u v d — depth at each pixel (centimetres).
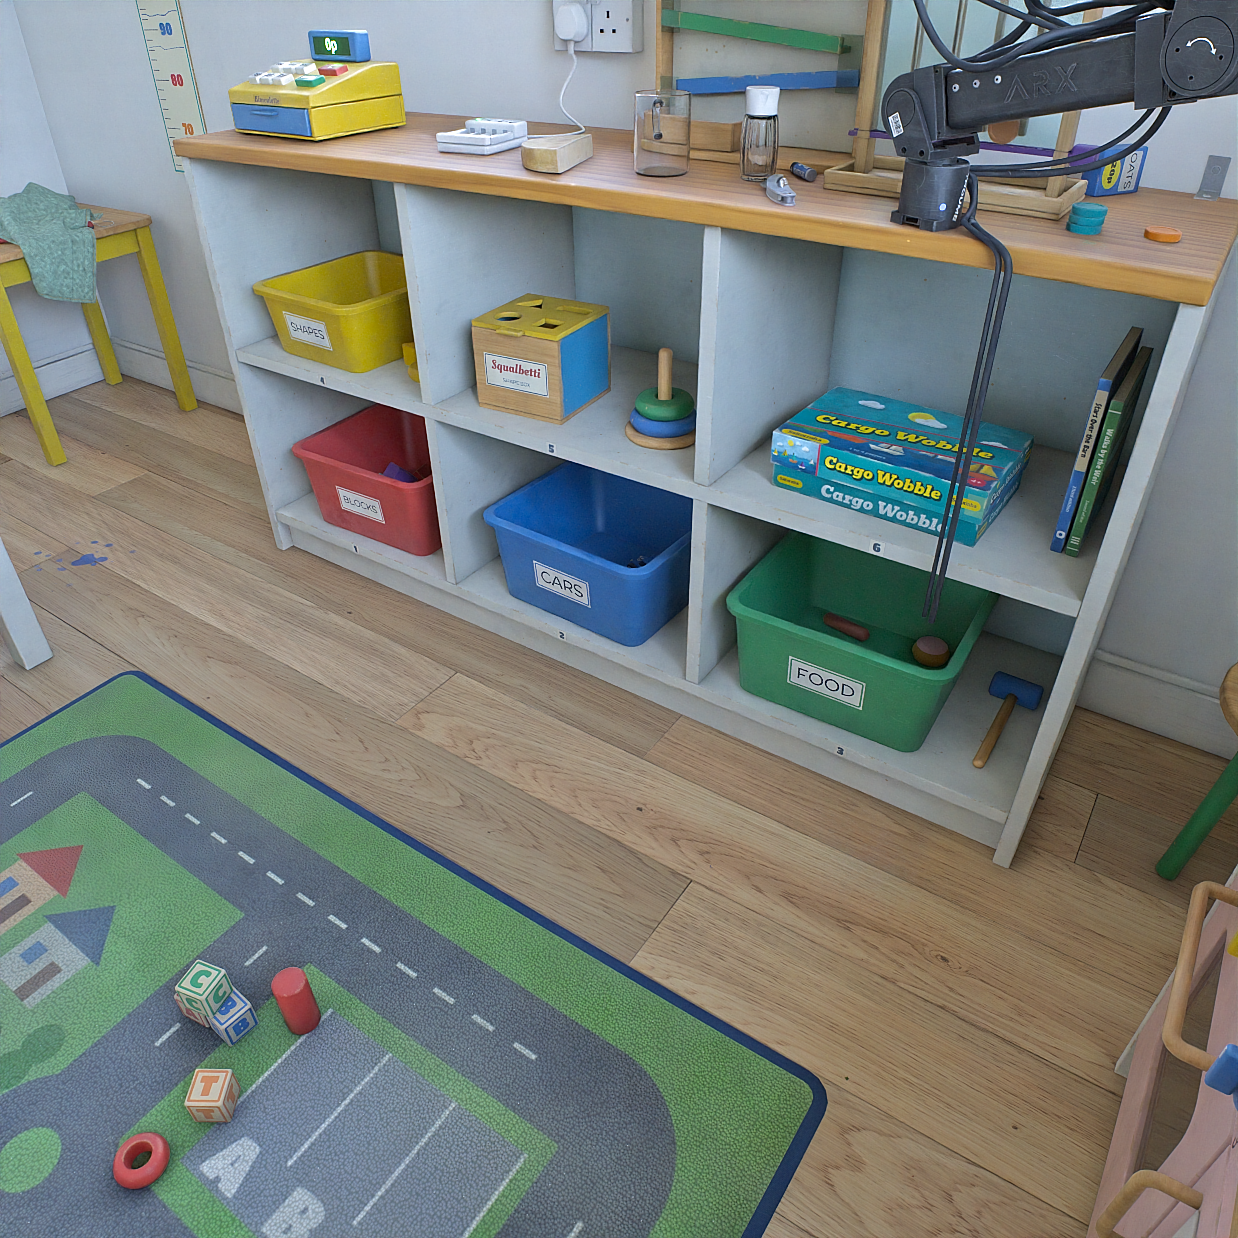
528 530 143.5
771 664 129.5
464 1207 87.6
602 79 141.4
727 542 129.8
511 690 151.4
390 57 161.7
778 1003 105.7
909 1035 102.1
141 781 134.3
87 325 258.7
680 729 143.5
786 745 136.4
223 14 179.0
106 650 160.8
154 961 109.8
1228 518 121.5
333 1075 98.4
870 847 124.1
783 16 112.0
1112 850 122.9
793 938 112.8
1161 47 65.6
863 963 109.8
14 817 128.4
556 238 152.1
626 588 137.0
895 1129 93.7
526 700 149.3
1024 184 102.3
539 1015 104.3
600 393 142.1
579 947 111.6
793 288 120.8
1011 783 120.8
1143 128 105.7
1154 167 107.0
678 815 129.3
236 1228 85.8
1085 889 117.8
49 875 120.2
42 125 231.2
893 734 124.1
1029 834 125.5
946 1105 95.6
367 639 162.9
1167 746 138.9
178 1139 92.6
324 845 124.6
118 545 189.9
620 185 105.4
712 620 134.5
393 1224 86.3
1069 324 118.7
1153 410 83.9
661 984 108.0
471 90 155.7
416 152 126.1
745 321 112.3
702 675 138.2
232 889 118.6
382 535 169.3
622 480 165.7
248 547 188.6
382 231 180.0
